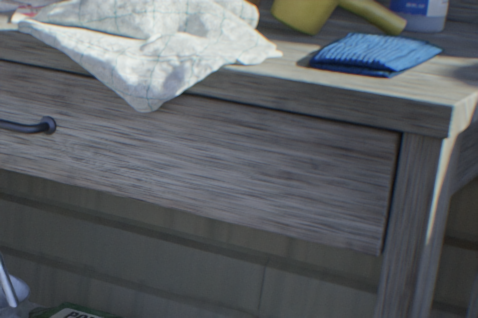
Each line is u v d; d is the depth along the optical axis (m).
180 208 1.412
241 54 1.320
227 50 1.330
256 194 1.351
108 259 2.217
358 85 1.254
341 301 1.981
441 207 1.276
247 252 2.070
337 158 1.284
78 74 1.444
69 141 1.472
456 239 1.856
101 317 2.094
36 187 2.259
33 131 1.455
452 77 1.319
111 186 1.457
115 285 2.234
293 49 1.429
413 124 1.216
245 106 1.328
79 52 1.373
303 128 1.296
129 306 2.224
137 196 1.441
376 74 1.292
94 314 2.105
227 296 2.098
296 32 1.541
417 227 1.262
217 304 2.136
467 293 1.856
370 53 1.318
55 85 1.458
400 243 1.278
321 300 2.001
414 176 1.248
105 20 1.422
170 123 1.385
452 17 1.682
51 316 2.089
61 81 1.451
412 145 1.239
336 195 1.298
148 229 2.168
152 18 1.409
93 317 2.093
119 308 2.237
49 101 1.470
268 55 1.347
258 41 1.407
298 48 1.437
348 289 1.973
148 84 1.336
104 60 1.354
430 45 1.427
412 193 1.254
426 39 1.535
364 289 1.961
